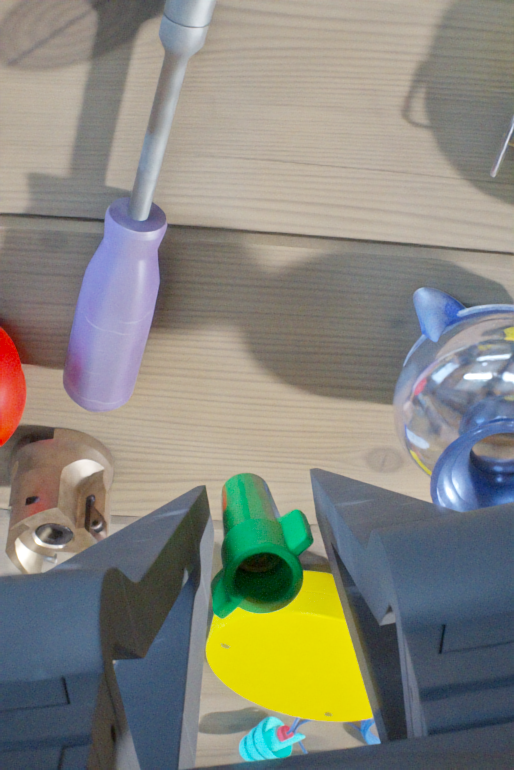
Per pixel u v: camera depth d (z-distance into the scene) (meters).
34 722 0.114
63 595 0.125
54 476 0.467
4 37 0.347
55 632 0.122
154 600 0.149
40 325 0.442
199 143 0.383
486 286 0.438
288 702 0.609
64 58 0.355
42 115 0.370
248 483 0.194
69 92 0.364
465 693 0.109
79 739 0.111
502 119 0.380
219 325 0.447
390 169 0.394
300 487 0.527
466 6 0.347
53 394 0.472
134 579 0.144
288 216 0.408
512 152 0.391
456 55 0.361
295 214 0.408
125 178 0.392
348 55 0.359
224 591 0.175
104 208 0.401
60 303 0.434
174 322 0.445
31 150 0.381
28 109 0.368
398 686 0.156
